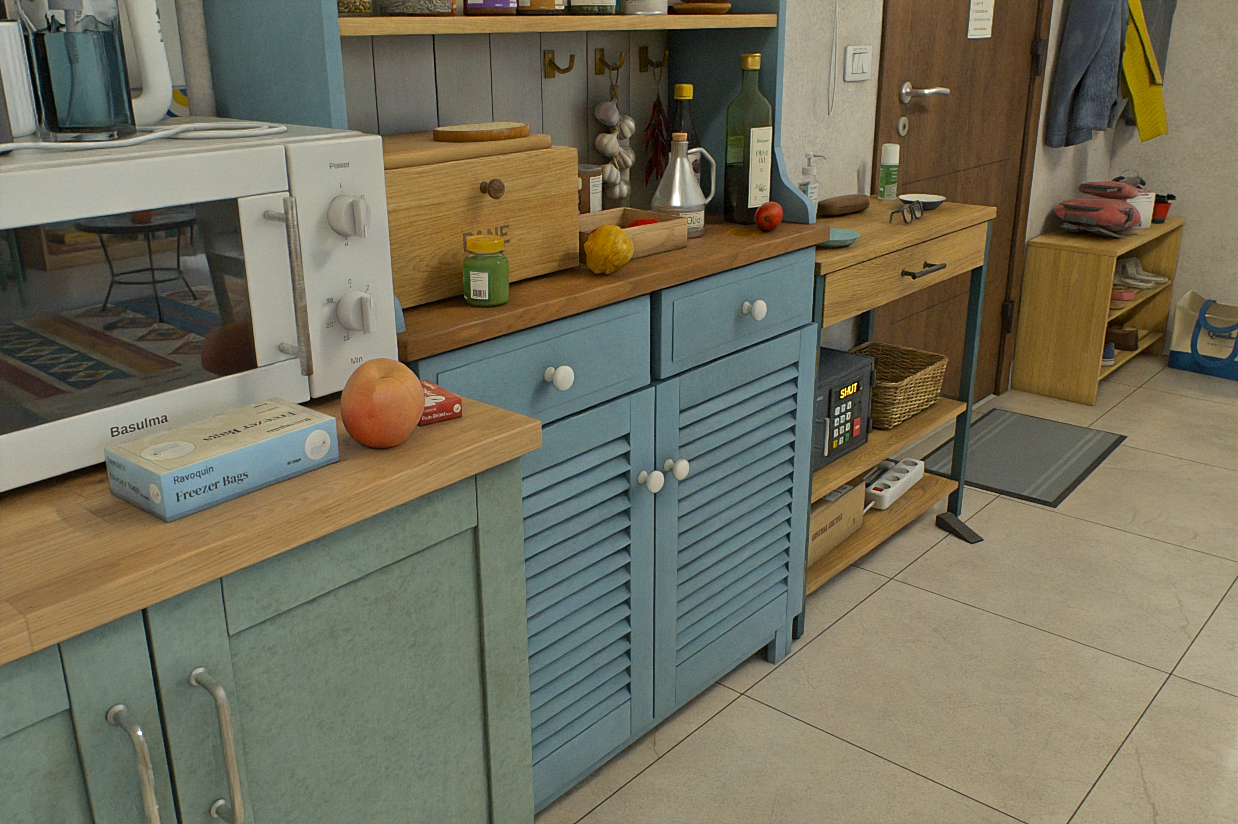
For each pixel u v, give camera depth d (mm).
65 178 888
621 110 1978
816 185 2395
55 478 966
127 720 817
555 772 1683
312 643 969
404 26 1308
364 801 1059
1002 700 2086
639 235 1674
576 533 1597
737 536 1962
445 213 1393
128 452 909
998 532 2760
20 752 788
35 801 805
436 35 1634
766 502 2018
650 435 1684
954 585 2506
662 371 1673
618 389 1601
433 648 1086
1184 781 1863
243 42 1331
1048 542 2706
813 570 2352
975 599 2446
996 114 3269
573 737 1702
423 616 1066
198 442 930
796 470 2057
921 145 2945
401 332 1295
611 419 1603
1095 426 3461
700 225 1828
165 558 821
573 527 1595
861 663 2208
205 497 899
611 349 1565
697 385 1752
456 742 1141
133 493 903
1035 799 1823
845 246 2156
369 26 1271
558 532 1574
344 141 1080
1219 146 3890
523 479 1501
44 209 881
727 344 1792
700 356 1741
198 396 1018
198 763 898
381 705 1049
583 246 1637
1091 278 3538
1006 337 3676
